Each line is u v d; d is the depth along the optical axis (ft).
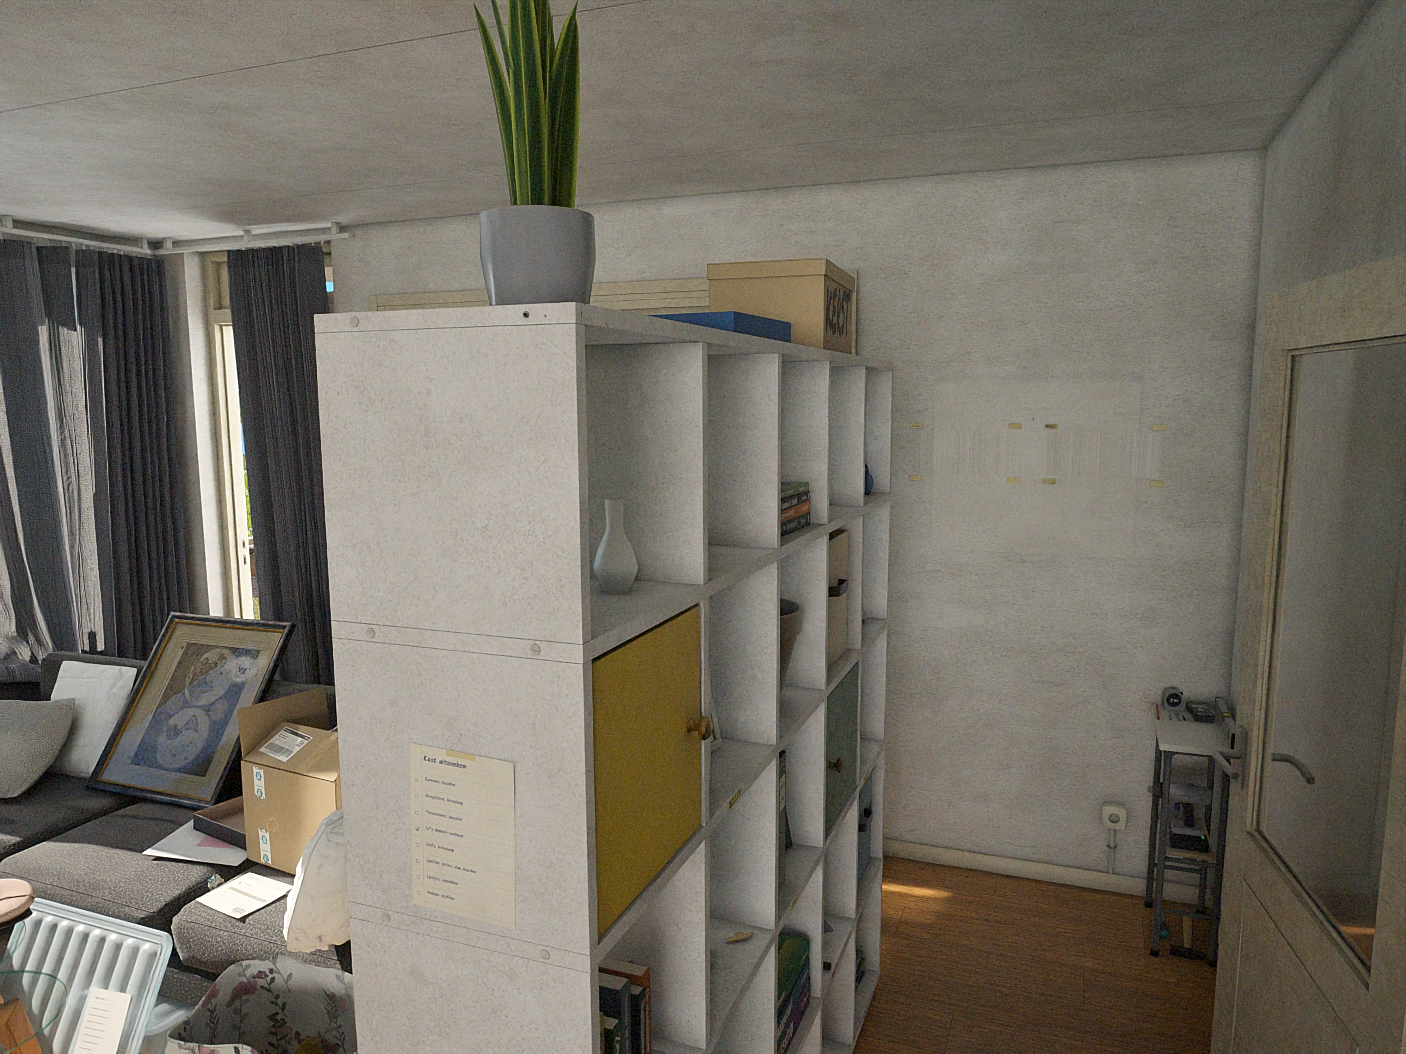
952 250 11.537
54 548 14.121
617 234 13.049
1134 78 7.994
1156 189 10.683
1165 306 10.799
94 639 14.952
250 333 14.742
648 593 4.429
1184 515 11.000
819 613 6.973
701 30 6.939
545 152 3.945
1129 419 11.080
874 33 7.006
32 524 13.939
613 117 9.075
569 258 3.981
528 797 3.675
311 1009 6.226
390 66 7.642
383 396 3.680
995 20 6.765
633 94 8.393
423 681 3.784
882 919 11.190
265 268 14.361
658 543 4.683
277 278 14.316
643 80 8.025
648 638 4.081
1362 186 6.559
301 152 10.260
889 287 11.856
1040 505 11.548
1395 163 5.861
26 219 13.814
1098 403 11.176
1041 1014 9.428
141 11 6.505
